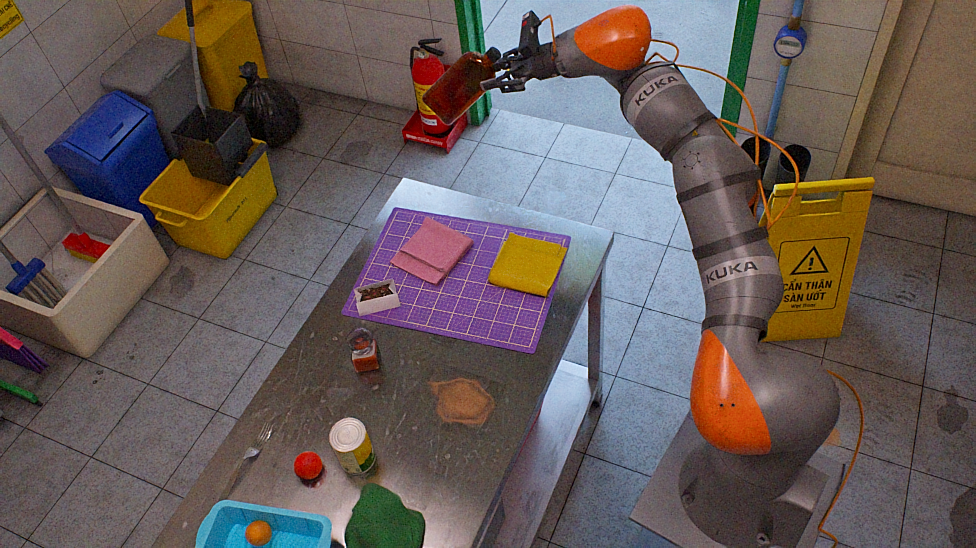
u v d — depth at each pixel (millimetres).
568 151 3418
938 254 2903
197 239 3170
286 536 1642
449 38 3270
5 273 3117
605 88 3646
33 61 3046
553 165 3375
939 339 2689
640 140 3416
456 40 3263
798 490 1516
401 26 3329
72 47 3184
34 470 2719
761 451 1359
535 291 1942
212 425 2760
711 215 1432
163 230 3364
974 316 2731
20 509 2635
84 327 2921
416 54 3411
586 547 2377
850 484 2417
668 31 3858
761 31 2687
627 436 2584
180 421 2782
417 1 3196
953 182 2915
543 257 2010
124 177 3138
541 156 3415
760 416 1323
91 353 2986
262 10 3599
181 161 3241
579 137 3465
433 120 3417
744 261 1413
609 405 2658
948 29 2537
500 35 3970
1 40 2909
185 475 2652
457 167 3424
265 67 3757
